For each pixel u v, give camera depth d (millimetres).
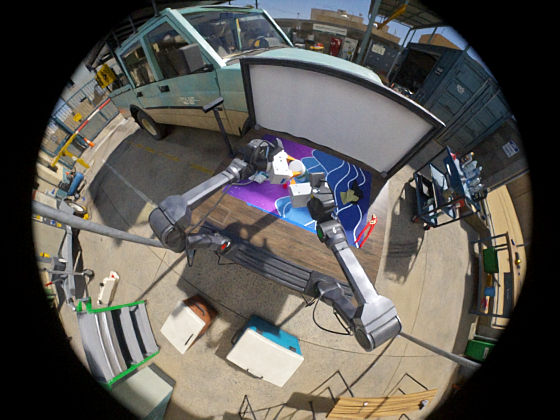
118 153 2054
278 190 801
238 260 616
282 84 639
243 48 1411
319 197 334
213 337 1034
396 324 165
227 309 1166
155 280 1198
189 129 2164
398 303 1171
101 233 401
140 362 537
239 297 1221
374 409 402
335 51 5243
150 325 973
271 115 884
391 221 1561
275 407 704
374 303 200
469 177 832
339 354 989
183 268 1288
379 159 817
